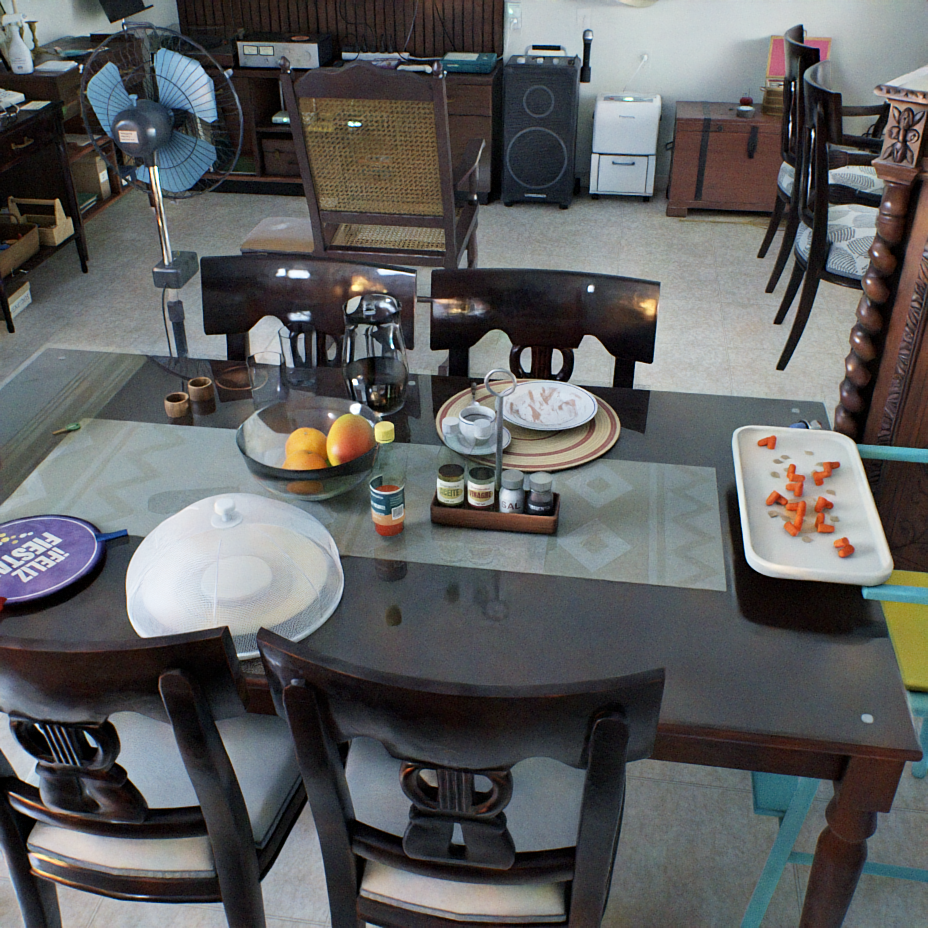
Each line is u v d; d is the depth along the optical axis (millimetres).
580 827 1269
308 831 2057
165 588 1383
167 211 5237
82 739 1303
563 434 1875
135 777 1550
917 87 1982
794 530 1521
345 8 5270
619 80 5271
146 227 5036
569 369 2170
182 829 1406
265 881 1961
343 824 1348
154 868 1465
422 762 1209
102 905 1919
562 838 1469
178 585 1378
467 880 1352
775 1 4975
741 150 4940
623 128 5140
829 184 3383
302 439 1720
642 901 1924
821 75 3580
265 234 4154
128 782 1357
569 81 4895
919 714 1579
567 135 5027
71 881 1514
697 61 5168
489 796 1243
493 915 1404
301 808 1628
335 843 1381
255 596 1374
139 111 2544
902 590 1440
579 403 1945
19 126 3897
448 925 1422
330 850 1394
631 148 5185
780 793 1773
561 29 5187
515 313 2142
